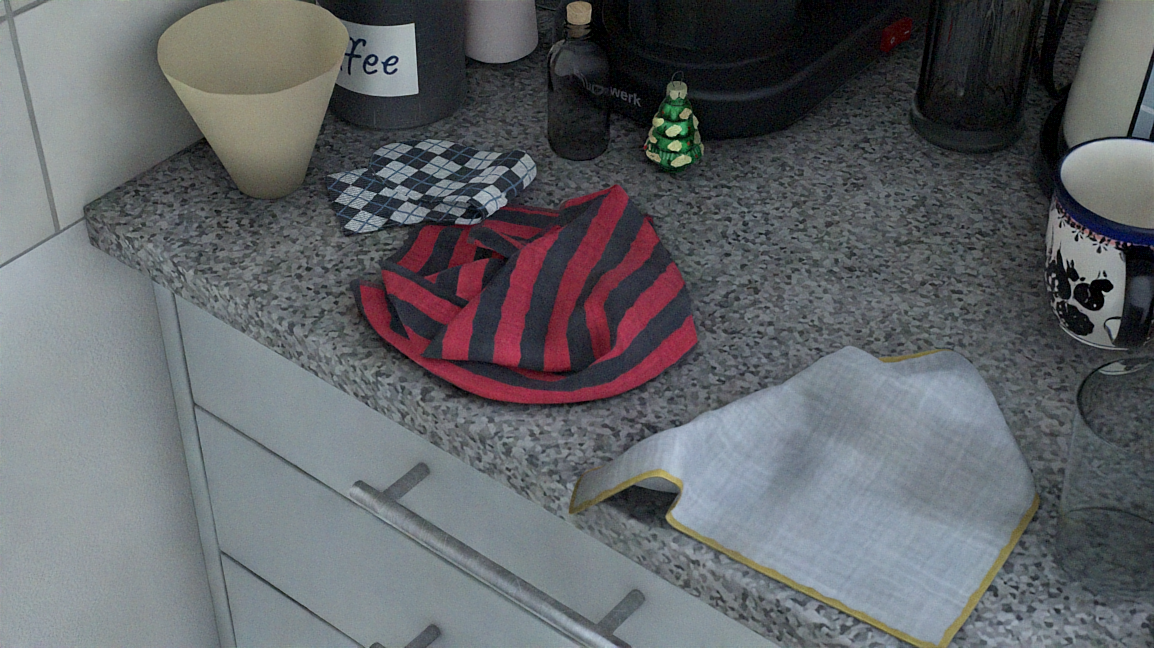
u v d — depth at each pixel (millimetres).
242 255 1043
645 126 1152
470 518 1052
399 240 1055
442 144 1127
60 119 1038
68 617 1228
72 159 1059
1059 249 954
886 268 1038
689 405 944
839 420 911
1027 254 1049
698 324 997
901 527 873
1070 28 1253
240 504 1238
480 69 1205
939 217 1077
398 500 1095
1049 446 922
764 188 1099
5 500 1132
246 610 1322
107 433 1183
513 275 977
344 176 1102
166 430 1230
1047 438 926
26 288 1071
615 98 1147
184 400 1212
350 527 1152
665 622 976
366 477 1106
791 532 871
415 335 967
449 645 1148
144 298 1158
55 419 1138
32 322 1087
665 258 1005
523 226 1064
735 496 888
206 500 1270
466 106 1169
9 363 1086
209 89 1082
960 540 868
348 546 1168
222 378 1161
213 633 1375
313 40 1082
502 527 1034
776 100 1119
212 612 1362
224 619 1356
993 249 1052
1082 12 1270
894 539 865
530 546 1025
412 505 1087
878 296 1017
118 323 1148
